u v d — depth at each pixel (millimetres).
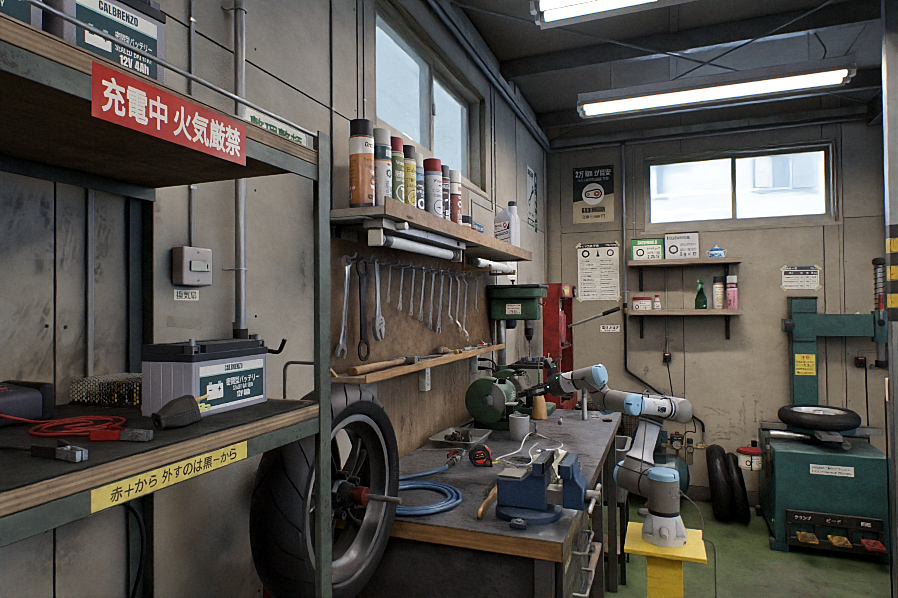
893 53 2046
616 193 4202
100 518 931
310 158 825
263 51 1325
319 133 842
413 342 2022
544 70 3118
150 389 730
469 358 2654
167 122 589
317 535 863
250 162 820
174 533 1069
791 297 3656
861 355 3642
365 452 1300
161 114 582
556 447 2085
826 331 3579
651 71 3372
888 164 2048
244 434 689
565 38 2945
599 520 2191
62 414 753
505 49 3064
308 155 821
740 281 3899
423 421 2151
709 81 2809
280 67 1382
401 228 1521
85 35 552
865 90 3656
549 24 2121
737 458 3616
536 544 1267
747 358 3878
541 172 4233
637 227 4146
